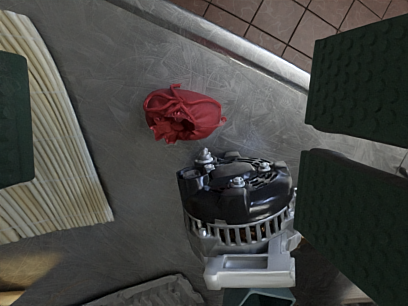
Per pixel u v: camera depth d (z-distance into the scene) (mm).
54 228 250
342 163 65
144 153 283
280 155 374
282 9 1098
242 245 238
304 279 492
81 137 234
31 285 266
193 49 271
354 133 59
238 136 335
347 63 60
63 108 217
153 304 320
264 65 309
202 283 386
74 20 204
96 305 302
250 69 312
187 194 237
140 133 273
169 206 320
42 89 205
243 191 237
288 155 380
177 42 260
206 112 260
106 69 232
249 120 335
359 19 1285
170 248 340
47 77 204
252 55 298
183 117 215
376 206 51
